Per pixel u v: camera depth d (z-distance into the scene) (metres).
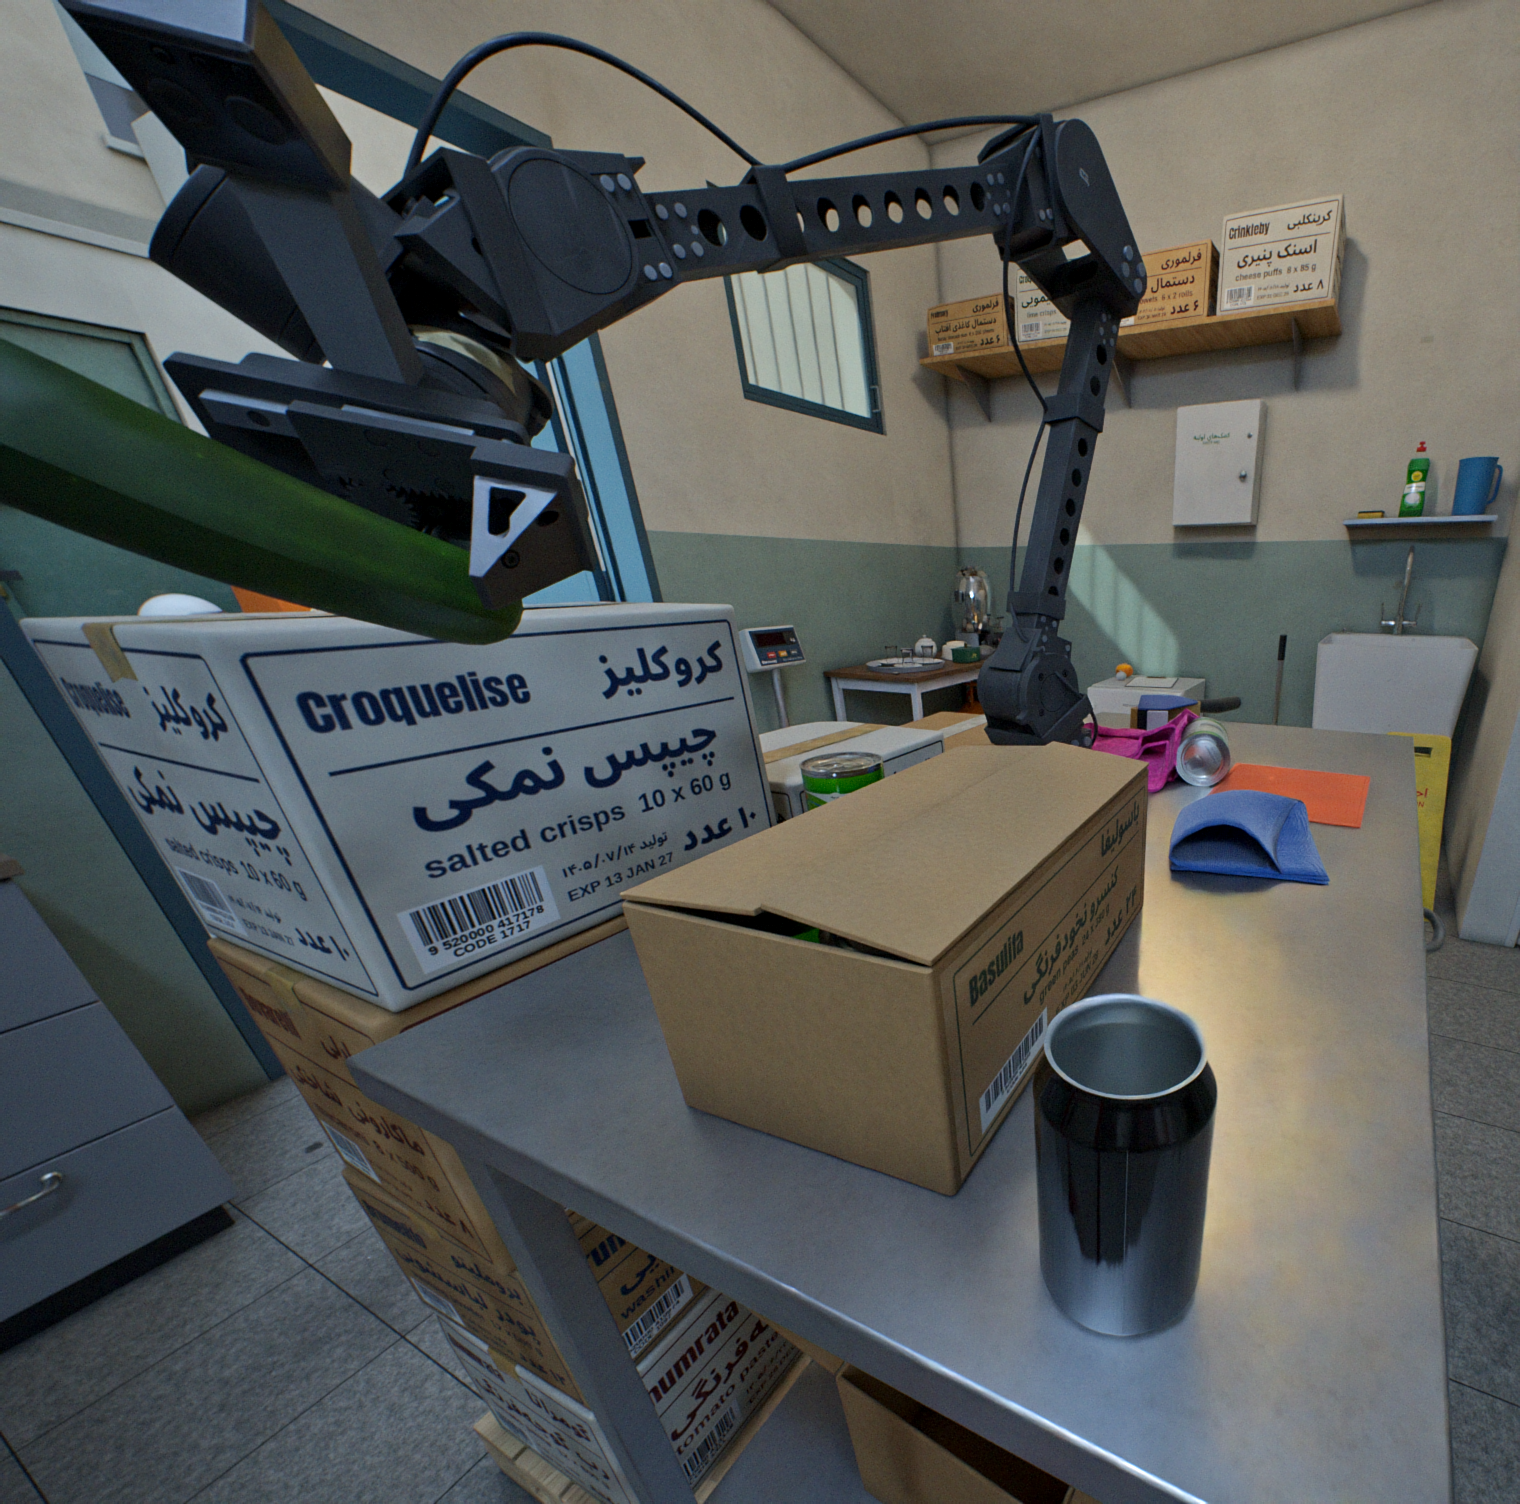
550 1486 0.809
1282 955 0.507
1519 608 2.179
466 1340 0.743
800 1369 0.928
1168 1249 0.233
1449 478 2.730
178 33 0.197
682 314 2.174
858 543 3.029
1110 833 0.457
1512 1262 1.174
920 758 1.004
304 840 0.420
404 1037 0.420
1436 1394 0.236
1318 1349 0.250
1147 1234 0.226
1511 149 2.325
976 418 3.399
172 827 0.505
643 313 2.068
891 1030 0.280
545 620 0.519
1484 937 2.179
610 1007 0.448
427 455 0.267
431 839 0.475
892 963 0.266
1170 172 2.721
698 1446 0.792
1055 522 0.626
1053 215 0.518
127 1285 1.142
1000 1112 0.346
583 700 0.551
